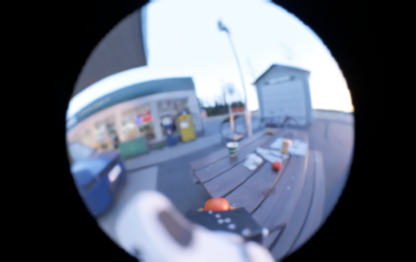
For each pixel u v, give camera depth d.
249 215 0.075
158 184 1.253
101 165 0.562
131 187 1.046
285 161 0.407
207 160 0.665
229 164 0.558
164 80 3.288
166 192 1.070
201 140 3.821
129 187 1.031
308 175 0.393
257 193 0.279
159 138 3.602
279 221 0.120
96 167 0.444
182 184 1.269
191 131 3.856
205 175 0.484
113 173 0.742
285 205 0.165
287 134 0.822
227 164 0.563
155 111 3.356
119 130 2.483
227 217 0.082
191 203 0.877
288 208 0.146
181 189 1.149
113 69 0.842
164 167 1.876
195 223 0.070
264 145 0.715
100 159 0.629
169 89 3.509
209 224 0.068
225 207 0.130
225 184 0.385
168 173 1.615
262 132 1.122
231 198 0.293
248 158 0.518
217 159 0.656
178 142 4.110
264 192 0.269
